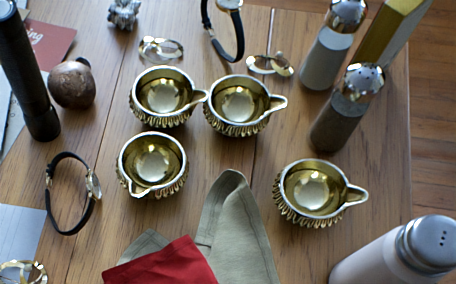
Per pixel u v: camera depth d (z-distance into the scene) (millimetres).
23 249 367
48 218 376
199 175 389
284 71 418
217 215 366
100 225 373
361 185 383
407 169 387
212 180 387
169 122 377
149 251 363
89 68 432
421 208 1194
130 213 377
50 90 390
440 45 1388
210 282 323
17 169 394
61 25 452
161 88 405
